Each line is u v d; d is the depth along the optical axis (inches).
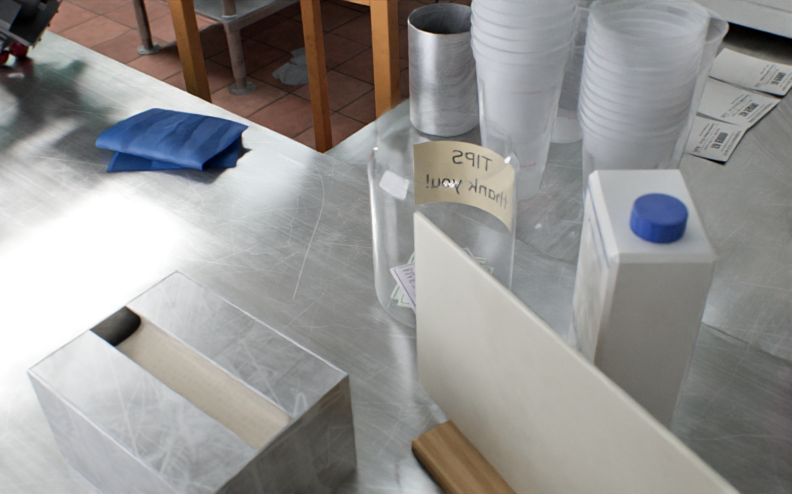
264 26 129.53
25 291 29.81
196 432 20.20
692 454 15.74
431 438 23.97
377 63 50.83
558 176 35.82
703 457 23.85
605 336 20.68
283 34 127.27
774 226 32.93
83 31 129.58
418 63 36.51
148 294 23.96
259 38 126.41
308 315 28.57
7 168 35.76
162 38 127.20
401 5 134.31
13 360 27.28
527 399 20.11
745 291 30.16
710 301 29.81
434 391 24.64
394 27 49.61
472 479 22.90
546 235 32.82
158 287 24.18
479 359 21.47
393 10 48.93
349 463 23.44
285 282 29.87
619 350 20.95
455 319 21.79
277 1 112.20
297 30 128.21
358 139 38.37
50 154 36.52
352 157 37.26
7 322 28.63
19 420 25.39
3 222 32.89
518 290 29.29
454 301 21.47
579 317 23.48
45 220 32.93
